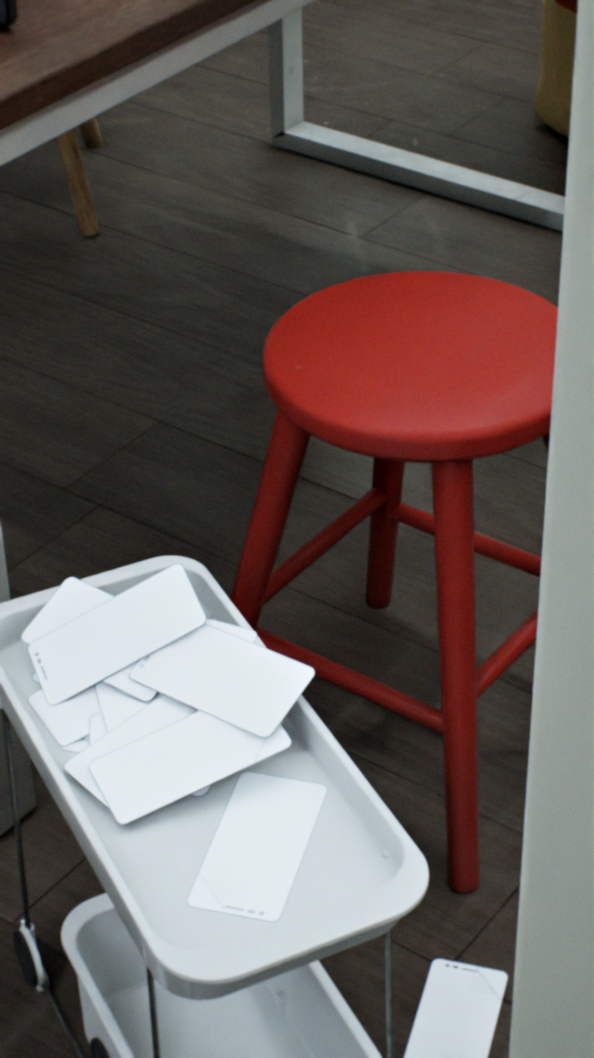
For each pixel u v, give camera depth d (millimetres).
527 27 3556
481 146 3155
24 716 1506
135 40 1613
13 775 1638
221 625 1559
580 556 407
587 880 454
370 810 1431
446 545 1712
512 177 3062
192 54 1737
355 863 1415
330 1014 1607
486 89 3337
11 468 2432
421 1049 1692
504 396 1698
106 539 2307
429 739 2015
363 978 1759
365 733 2024
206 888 1398
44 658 1586
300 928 1326
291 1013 1705
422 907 1827
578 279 374
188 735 1492
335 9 3645
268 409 2530
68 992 1753
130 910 1342
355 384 1720
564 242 373
